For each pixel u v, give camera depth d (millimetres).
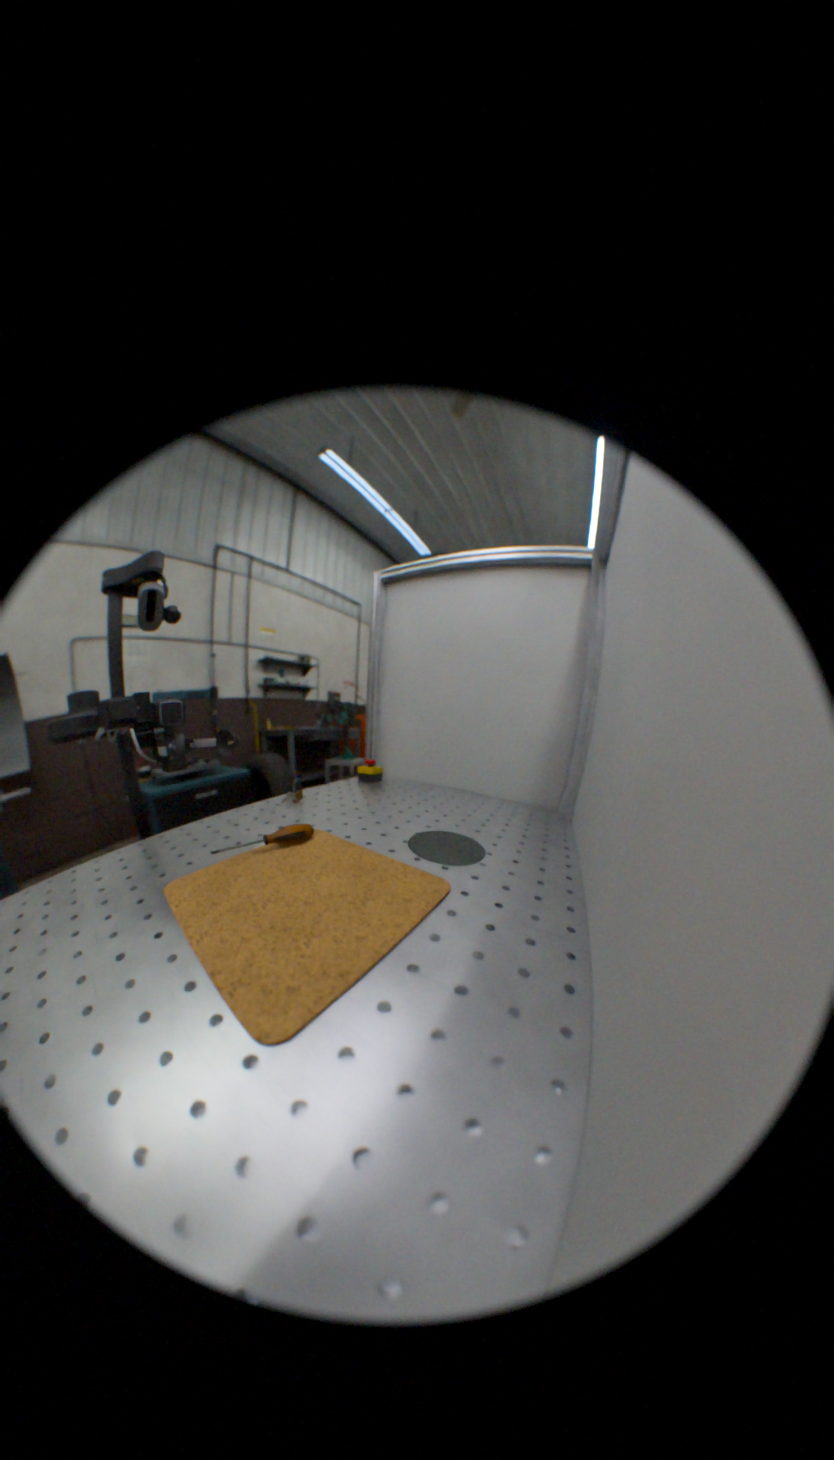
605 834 330
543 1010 197
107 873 330
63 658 1036
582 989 213
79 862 1590
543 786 787
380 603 779
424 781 1013
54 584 674
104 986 165
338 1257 53
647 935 146
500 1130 116
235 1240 50
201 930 253
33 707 972
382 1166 100
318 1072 150
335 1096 137
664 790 165
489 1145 108
